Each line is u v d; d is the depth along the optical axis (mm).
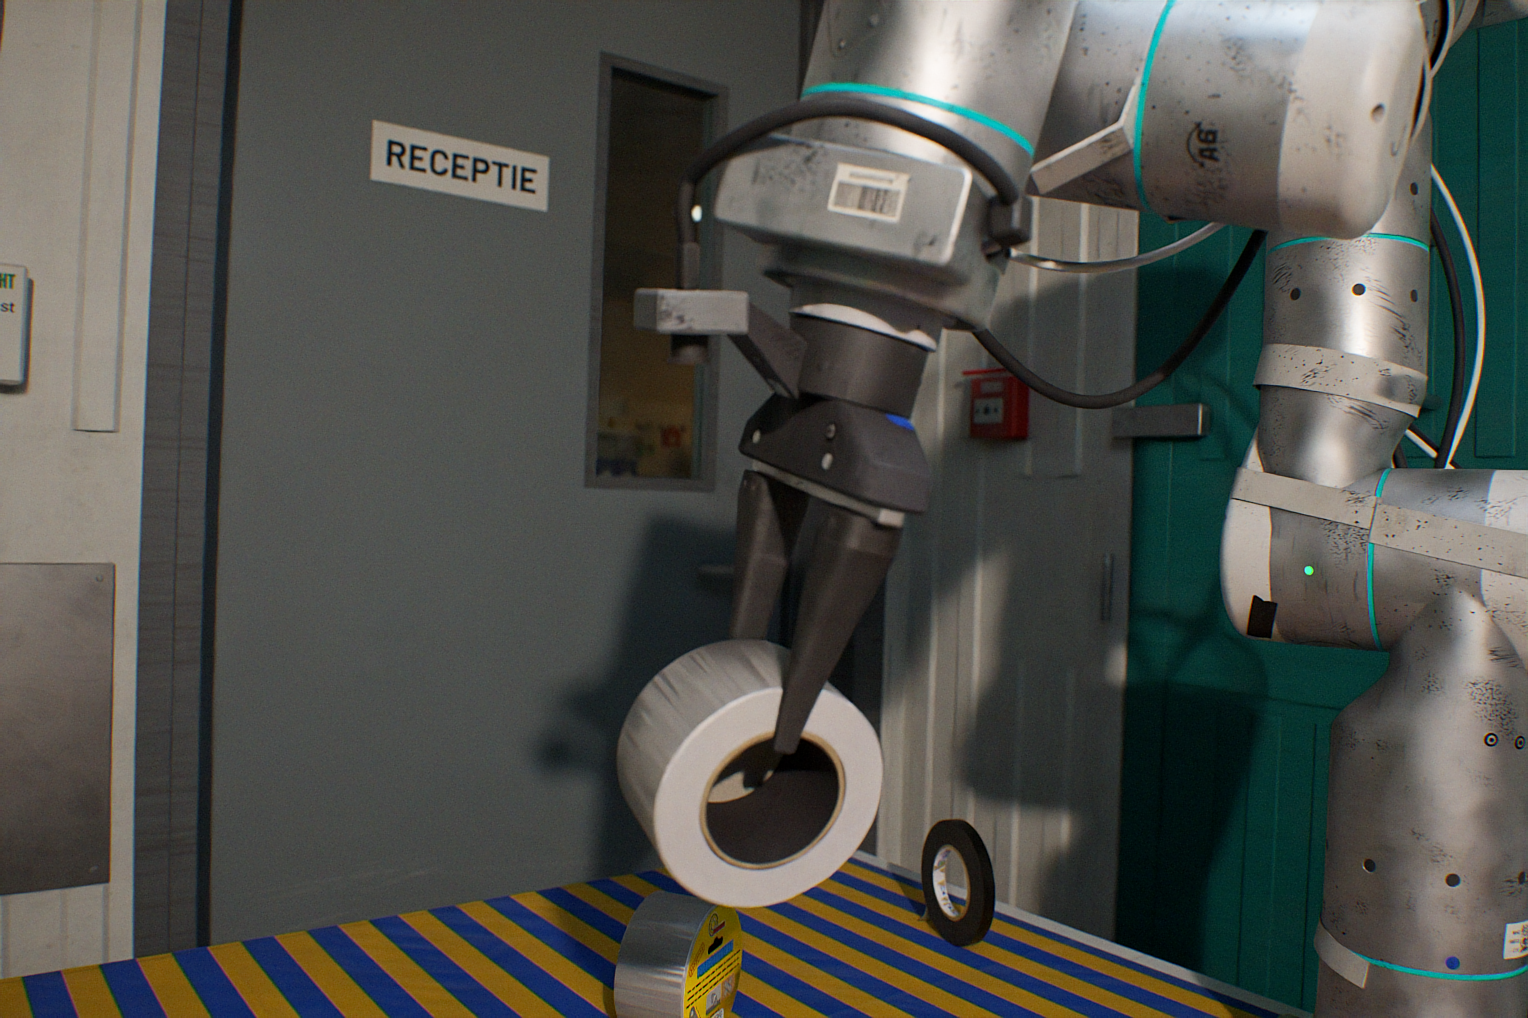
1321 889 1366
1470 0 621
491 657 1691
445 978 946
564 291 1751
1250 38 462
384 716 1598
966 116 441
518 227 1705
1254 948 1430
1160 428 1536
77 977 905
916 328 468
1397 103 458
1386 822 711
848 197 428
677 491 1875
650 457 7693
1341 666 1357
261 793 1502
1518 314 1217
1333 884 748
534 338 1724
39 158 1197
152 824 1267
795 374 474
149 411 1262
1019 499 1765
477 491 1675
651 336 7929
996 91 443
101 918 1236
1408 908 700
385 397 1593
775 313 1986
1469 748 688
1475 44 1255
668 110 5031
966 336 1858
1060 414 1699
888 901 1176
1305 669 1392
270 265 1500
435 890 1644
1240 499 786
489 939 1036
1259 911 1427
